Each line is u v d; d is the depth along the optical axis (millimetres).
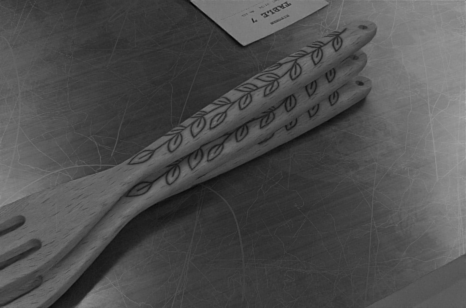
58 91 538
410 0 603
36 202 447
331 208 471
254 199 476
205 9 592
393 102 530
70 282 423
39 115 523
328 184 484
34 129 515
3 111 526
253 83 481
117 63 556
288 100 489
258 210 471
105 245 437
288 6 596
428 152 500
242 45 568
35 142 507
